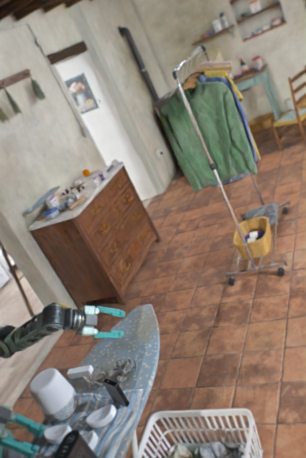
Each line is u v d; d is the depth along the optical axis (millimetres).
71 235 3524
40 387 1410
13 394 3312
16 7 3473
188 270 3781
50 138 4155
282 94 6291
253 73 5885
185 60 2893
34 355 3665
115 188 4003
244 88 6016
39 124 4060
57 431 1394
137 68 5946
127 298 3818
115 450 1261
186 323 3150
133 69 5832
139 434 2459
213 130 2901
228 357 2677
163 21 6269
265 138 5910
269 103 6407
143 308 1851
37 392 1403
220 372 2600
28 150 3855
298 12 5714
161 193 5806
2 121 3564
